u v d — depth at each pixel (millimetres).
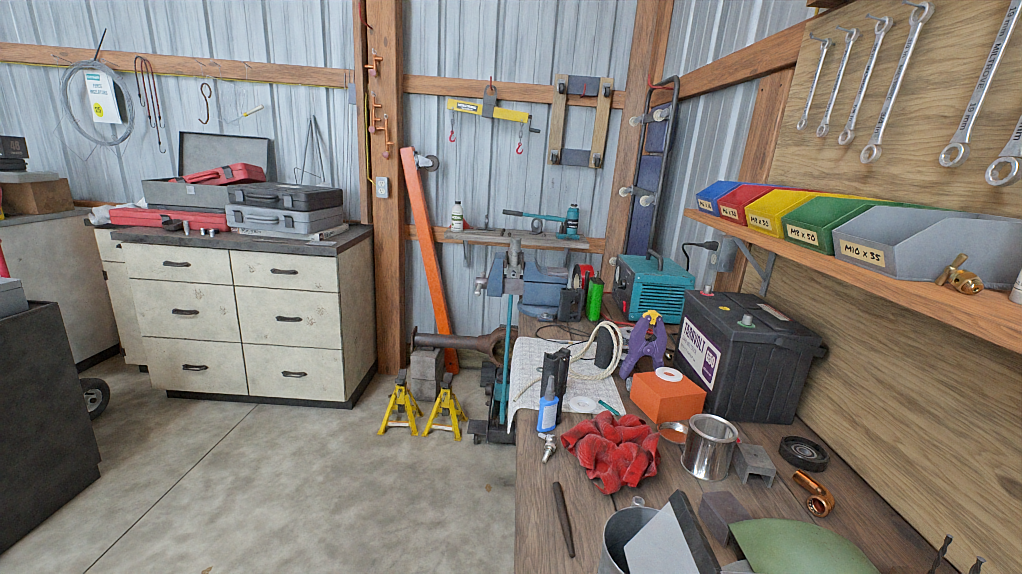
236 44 2304
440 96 2393
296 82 2324
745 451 737
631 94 2330
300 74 2312
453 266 2679
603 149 2392
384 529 1638
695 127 1718
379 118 2211
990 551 545
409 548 1569
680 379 912
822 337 862
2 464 1414
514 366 1065
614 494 674
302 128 2433
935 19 670
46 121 2431
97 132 2450
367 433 2161
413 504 1760
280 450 2001
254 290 2045
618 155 2429
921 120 681
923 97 681
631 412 893
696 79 1636
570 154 2423
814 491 695
